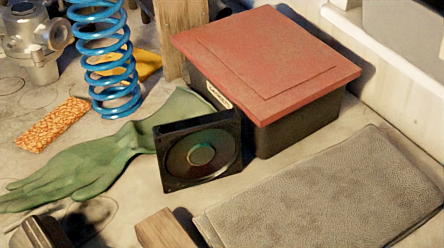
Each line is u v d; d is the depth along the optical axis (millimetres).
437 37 404
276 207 675
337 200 697
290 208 677
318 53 825
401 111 849
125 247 625
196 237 647
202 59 782
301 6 986
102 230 641
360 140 797
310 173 730
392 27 445
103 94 850
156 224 622
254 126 729
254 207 670
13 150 736
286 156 783
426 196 711
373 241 650
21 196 658
